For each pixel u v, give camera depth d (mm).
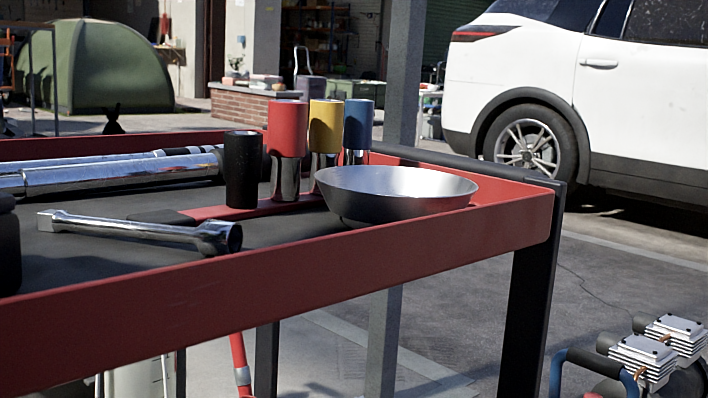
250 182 489
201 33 10988
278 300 337
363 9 12630
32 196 499
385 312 1717
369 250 378
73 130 6580
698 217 4468
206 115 8700
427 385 1946
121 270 369
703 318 2625
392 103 1620
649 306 2719
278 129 510
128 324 279
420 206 452
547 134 4460
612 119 3926
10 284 320
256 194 500
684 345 1190
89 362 270
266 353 835
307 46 13332
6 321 244
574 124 4078
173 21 11315
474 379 2001
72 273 360
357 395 1863
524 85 4285
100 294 268
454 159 673
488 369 2072
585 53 3980
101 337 272
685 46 3620
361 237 371
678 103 3649
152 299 285
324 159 550
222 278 309
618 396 1107
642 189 3860
